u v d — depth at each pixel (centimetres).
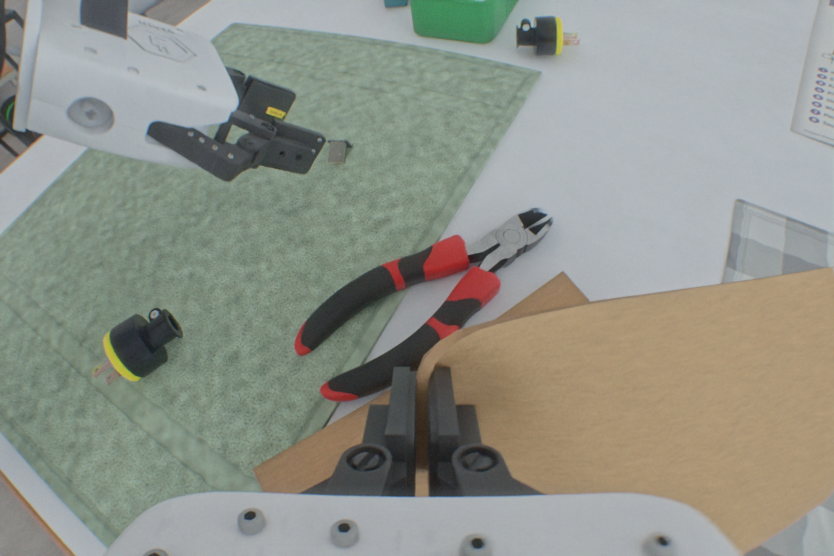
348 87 38.7
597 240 28.2
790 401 14.8
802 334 15.0
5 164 192.2
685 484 14.3
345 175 32.9
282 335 26.6
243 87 28.6
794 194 28.5
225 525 6.0
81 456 23.8
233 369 25.8
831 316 15.3
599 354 13.8
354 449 10.3
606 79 36.6
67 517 22.4
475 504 6.7
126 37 19.1
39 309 30.0
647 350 13.8
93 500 22.4
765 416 14.6
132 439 24.1
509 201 30.5
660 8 42.7
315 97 38.6
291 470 22.1
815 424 15.1
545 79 37.2
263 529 6.0
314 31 45.3
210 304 28.4
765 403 14.6
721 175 30.0
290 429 23.6
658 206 29.1
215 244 31.0
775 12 41.1
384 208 30.8
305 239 30.2
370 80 38.9
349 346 25.8
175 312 28.4
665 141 32.2
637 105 34.5
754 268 25.8
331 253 29.3
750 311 14.4
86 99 18.0
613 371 13.9
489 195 31.0
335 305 25.3
